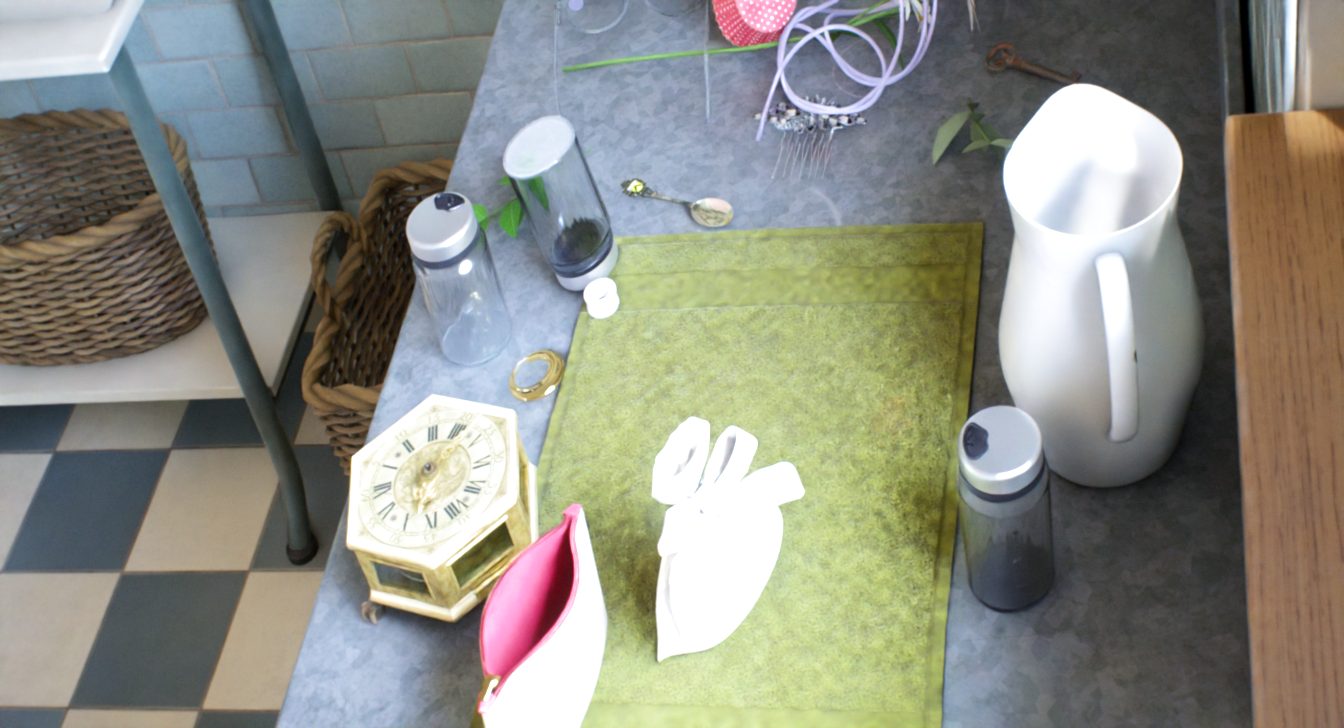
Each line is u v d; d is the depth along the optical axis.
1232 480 1.228
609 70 1.637
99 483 2.815
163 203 2.316
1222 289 1.333
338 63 2.696
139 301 2.572
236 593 2.621
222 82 2.752
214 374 2.569
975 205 1.438
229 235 2.752
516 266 1.502
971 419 1.162
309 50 2.693
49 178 2.733
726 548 1.194
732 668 1.210
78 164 2.714
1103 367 1.166
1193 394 1.212
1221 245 1.360
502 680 1.114
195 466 2.796
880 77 1.556
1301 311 0.928
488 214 1.549
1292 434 0.882
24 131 2.688
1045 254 1.142
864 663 1.191
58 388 2.617
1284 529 0.850
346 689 1.269
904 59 1.565
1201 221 1.379
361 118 2.752
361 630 1.299
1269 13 1.137
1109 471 1.223
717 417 1.349
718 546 1.190
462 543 1.234
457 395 1.424
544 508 1.329
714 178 1.520
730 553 1.196
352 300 2.573
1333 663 0.802
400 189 2.705
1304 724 0.787
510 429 1.283
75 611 2.662
